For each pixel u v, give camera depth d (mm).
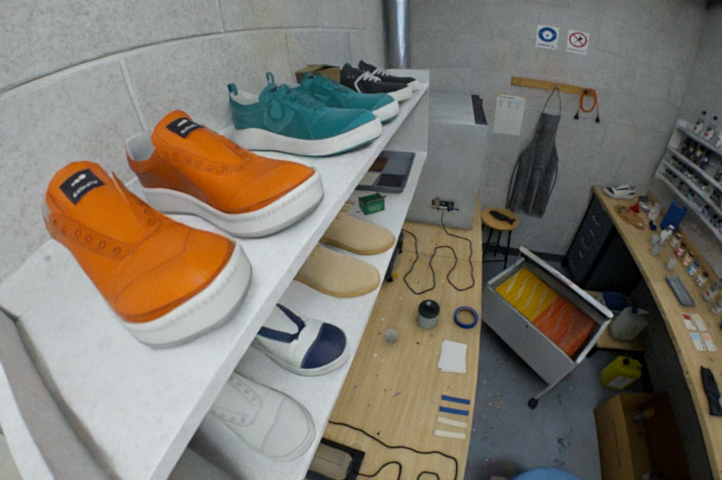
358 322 515
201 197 266
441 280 1215
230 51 446
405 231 1518
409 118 1079
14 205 173
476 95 1692
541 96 1603
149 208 196
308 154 412
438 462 639
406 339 996
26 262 185
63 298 201
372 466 649
